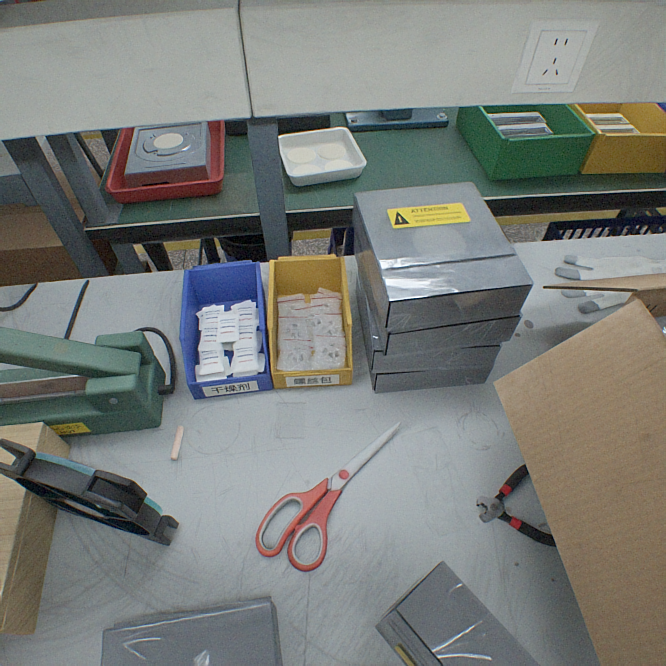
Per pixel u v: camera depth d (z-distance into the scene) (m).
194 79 0.496
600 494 0.368
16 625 0.387
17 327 0.640
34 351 0.440
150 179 0.795
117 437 0.537
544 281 0.693
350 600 0.433
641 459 0.352
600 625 0.337
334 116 0.982
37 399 0.501
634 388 0.373
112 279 0.697
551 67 0.524
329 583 0.443
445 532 0.472
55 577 0.443
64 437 0.526
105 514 0.412
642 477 0.348
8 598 0.384
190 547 0.463
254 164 0.619
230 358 0.602
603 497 0.365
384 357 0.516
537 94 0.554
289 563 0.454
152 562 0.453
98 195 0.738
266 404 0.565
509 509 0.485
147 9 0.451
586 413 0.397
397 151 0.896
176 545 0.464
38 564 0.435
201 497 0.495
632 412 0.368
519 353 0.611
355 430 0.543
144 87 0.496
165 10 0.447
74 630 0.415
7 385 0.505
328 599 0.434
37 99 0.489
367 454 0.517
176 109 0.521
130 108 0.513
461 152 0.895
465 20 0.477
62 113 0.506
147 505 0.402
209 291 0.640
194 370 0.576
